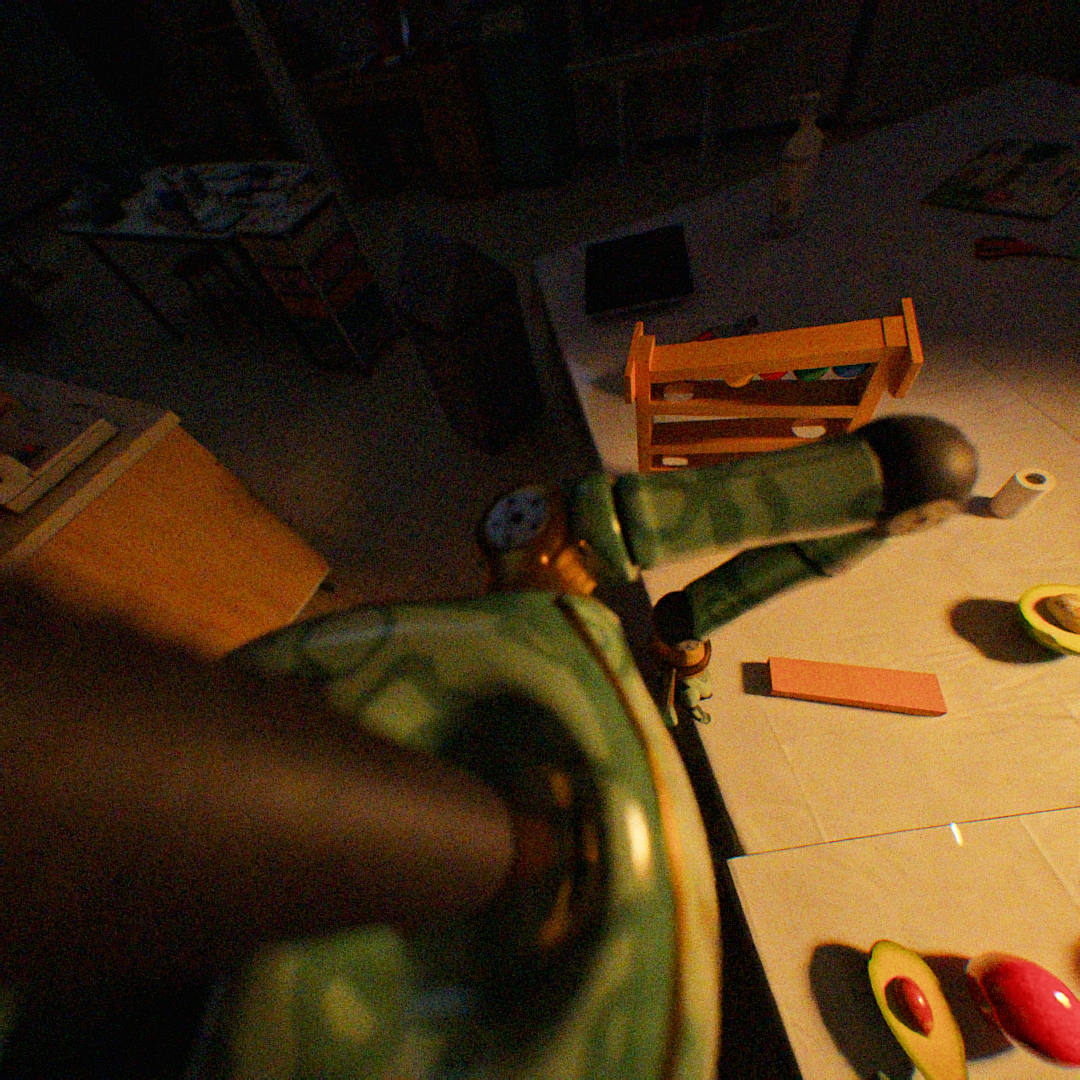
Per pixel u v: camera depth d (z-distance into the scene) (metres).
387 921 0.121
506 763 0.225
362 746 0.107
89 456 1.294
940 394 0.983
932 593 0.784
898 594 0.793
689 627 0.440
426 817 0.128
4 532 1.185
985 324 1.052
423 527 2.111
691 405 0.759
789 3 2.727
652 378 0.736
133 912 0.060
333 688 0.242
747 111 3.203
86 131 5.484
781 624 0.807
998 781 0.646
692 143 3.439
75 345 4.015
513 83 3.241
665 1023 0.173
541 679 0.226
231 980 0.187
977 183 1.286
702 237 1.489
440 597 1.885
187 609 1.506
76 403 1.472
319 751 0.087
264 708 0.080
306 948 0.189
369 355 2.821
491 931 0.194
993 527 0.820
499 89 3.302
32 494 1.212
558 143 3.494
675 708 0.873
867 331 0.643
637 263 1.426
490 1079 0.161
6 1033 0.218
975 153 1.376
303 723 0.089
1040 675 0.698
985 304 1.082
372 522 2.200
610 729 0.217
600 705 0.224
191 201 2.696
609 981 0.169
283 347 3.290
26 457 1.234
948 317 1.086
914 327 0.623
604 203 3.336
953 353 1.030
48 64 5.000
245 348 3.397
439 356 1.920
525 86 3.224
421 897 0.131
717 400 0.753
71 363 3.844
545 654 0.238
